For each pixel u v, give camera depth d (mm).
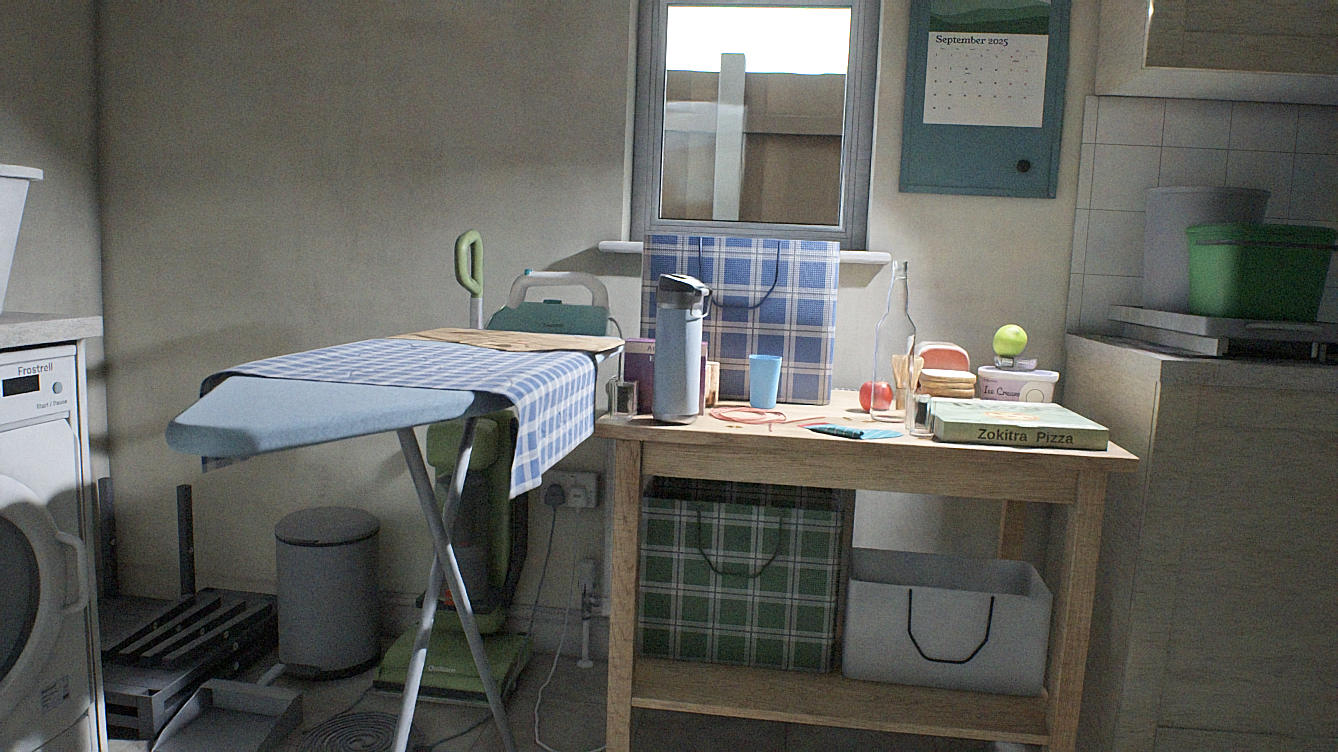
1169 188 1834
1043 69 2088
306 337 2419
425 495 1287
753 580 1795
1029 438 1530
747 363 1884
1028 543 2241
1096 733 1799
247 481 2495
